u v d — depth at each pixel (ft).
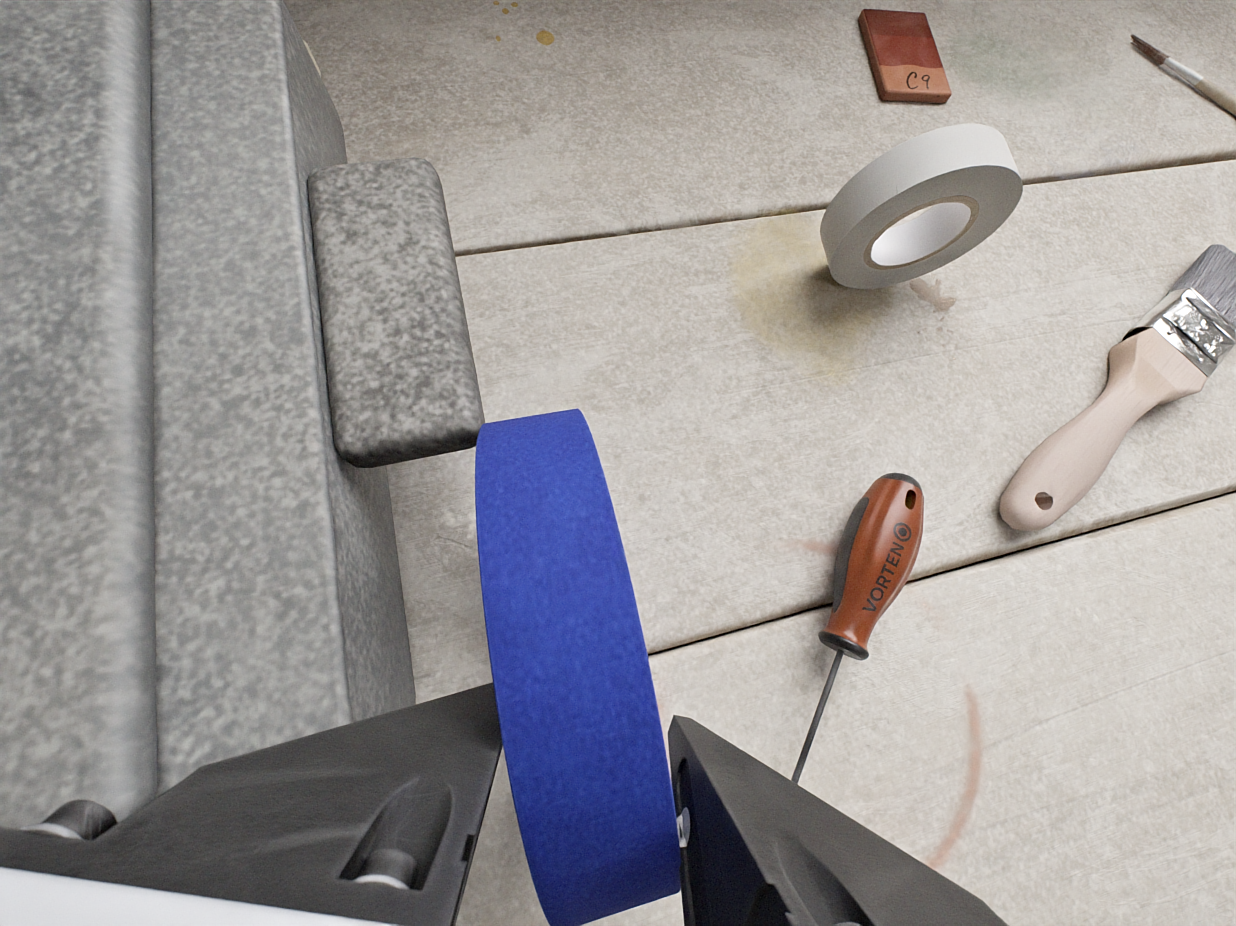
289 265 0.426
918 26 0.963
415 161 0.509
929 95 0.921
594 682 0.247
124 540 0.326
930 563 0.691
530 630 0.250
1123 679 0.675
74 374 0.344
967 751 0.627
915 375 0.771
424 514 0.634
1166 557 0.732
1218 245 0.879
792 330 0.769
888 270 0.756
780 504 0.689
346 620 0.391
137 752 0.301
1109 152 0.956
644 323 0.744
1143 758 0.649
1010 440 0.757
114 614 0.311
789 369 0.749
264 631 0.349
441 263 0.482
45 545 0.313
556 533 0.274
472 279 0.733
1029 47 1.015
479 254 0.745
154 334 0.397
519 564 0.263
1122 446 0.777
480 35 0.863
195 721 0.330
